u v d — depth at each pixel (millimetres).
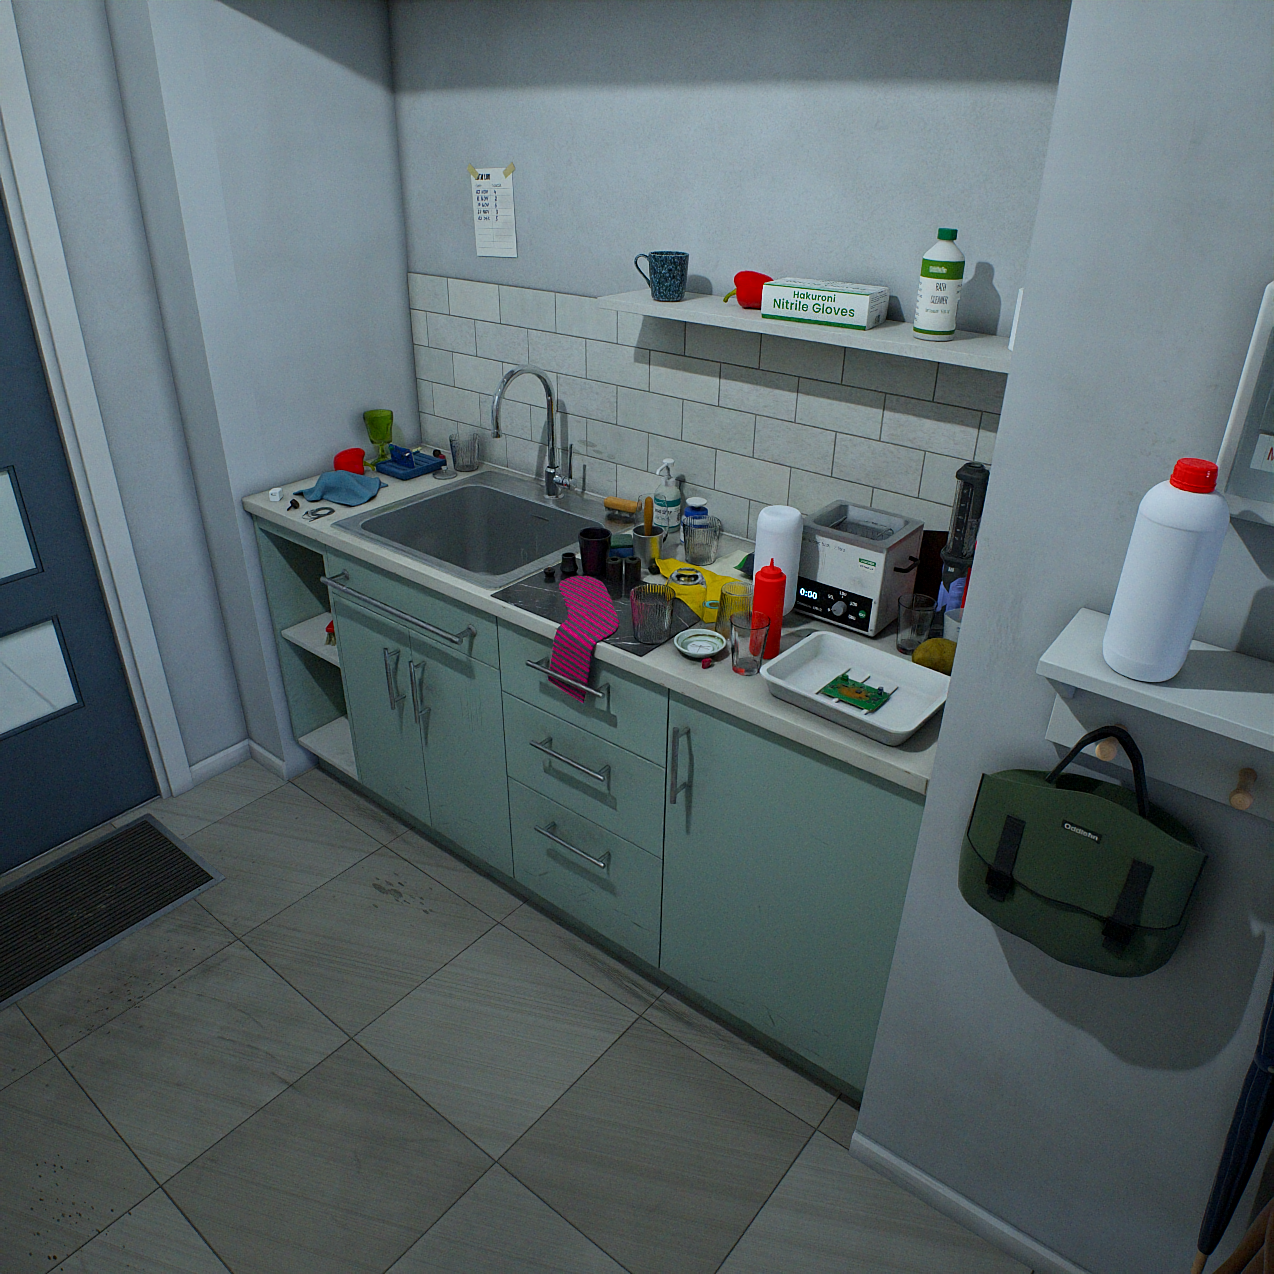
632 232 2127
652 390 2248
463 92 2278
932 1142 1678
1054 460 1117
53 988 2129
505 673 2030
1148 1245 1453
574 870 2142
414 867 2528
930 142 1661
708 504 2269
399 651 2261
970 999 1501
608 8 1953
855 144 1745
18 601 2281
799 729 1549
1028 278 1060
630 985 2190
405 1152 1810
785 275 1934
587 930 2311
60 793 2515
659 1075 1978
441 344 2650
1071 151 984
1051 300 1053
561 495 2457
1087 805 1169
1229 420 937
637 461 2358
